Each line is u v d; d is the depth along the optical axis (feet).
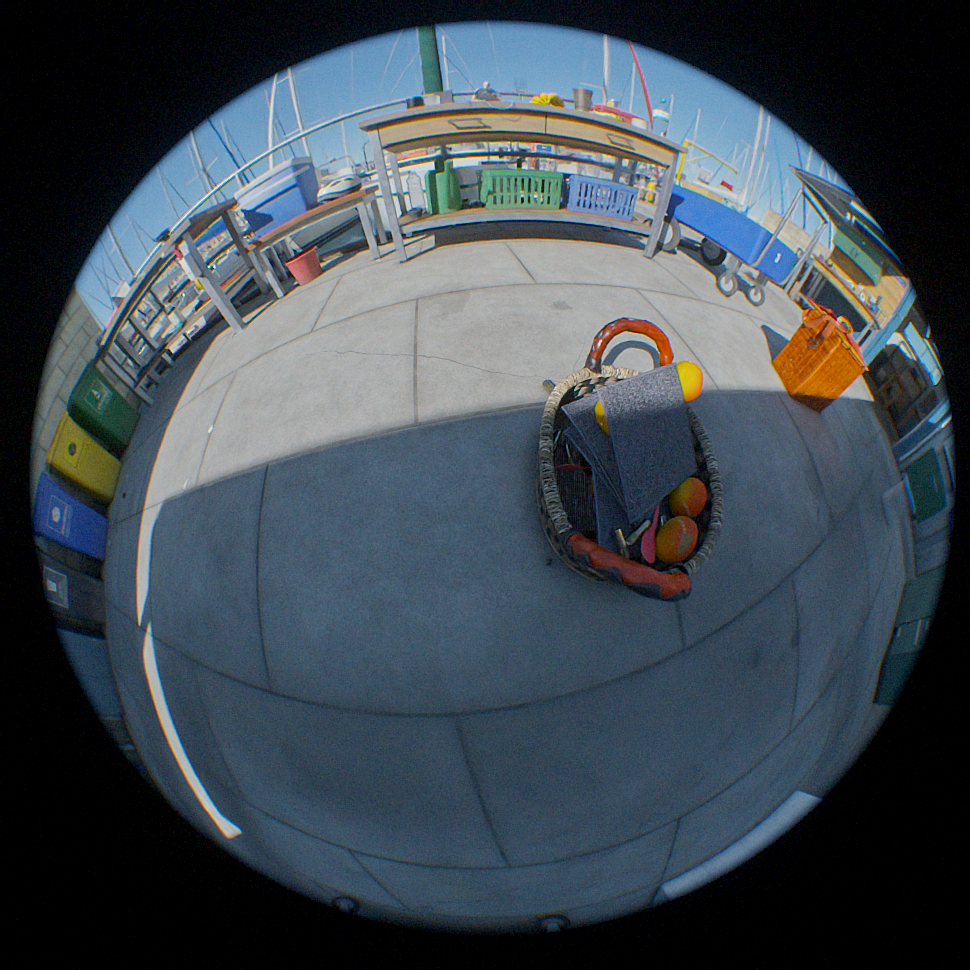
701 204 2.085
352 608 1.389
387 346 2.288
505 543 1.537
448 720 1.111
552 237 3.615
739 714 0.848
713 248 3.422
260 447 1.908
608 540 1.225
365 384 2.093
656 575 0.705
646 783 0.752
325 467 1.783
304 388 2.154
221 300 2.330
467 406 1.934
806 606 1.074
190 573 1.398
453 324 2.367
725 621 1.213
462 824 0.691
